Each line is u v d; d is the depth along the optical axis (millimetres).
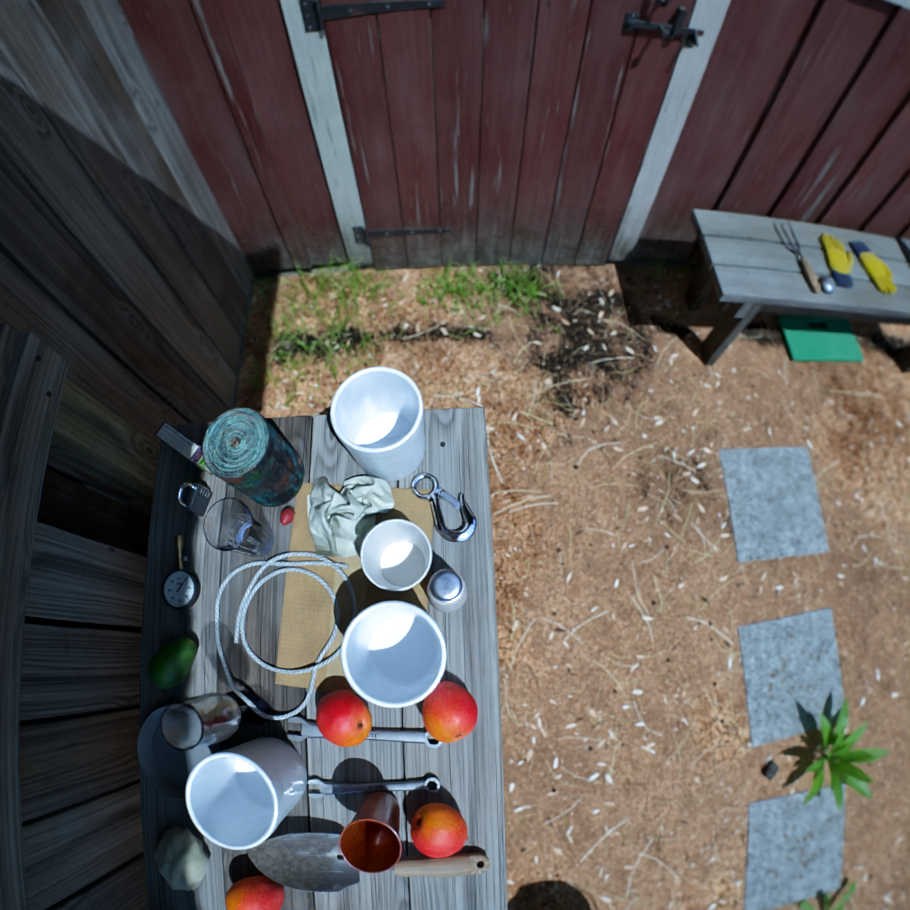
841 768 1262
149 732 641
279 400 1761
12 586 498
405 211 1623
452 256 1857
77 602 664
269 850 578
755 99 1152
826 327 1816
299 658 684
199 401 1442
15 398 516
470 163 1436
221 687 674
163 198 1168
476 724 657
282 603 712
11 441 510
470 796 626
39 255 745
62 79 711
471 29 1014
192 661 663
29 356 538
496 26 1005
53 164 742
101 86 834
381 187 1515
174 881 550
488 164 1440
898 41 855
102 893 572
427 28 1008
